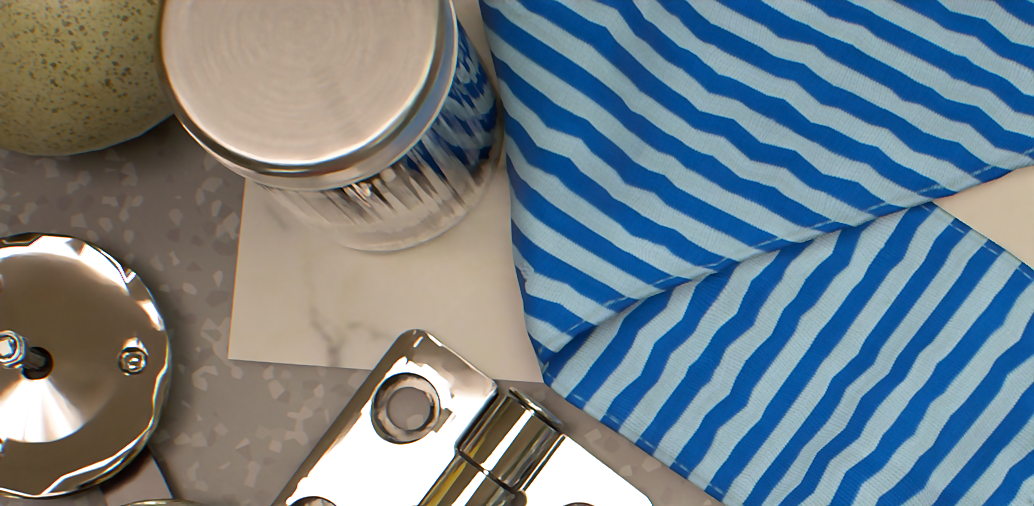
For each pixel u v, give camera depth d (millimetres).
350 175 516
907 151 606
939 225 606
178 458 605
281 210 607
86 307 593
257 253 607
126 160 609
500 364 606
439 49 509
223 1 509
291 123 507
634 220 599
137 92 567
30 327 590
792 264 604
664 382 601
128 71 563
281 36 508
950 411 596
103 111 567
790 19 607
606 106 590
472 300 607
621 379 602
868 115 606
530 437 590
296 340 606
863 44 607
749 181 604
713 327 601
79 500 604
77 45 555
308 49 508
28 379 588
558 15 586
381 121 508
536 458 593
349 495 600
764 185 604
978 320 599
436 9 509
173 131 609
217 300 607
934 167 606
